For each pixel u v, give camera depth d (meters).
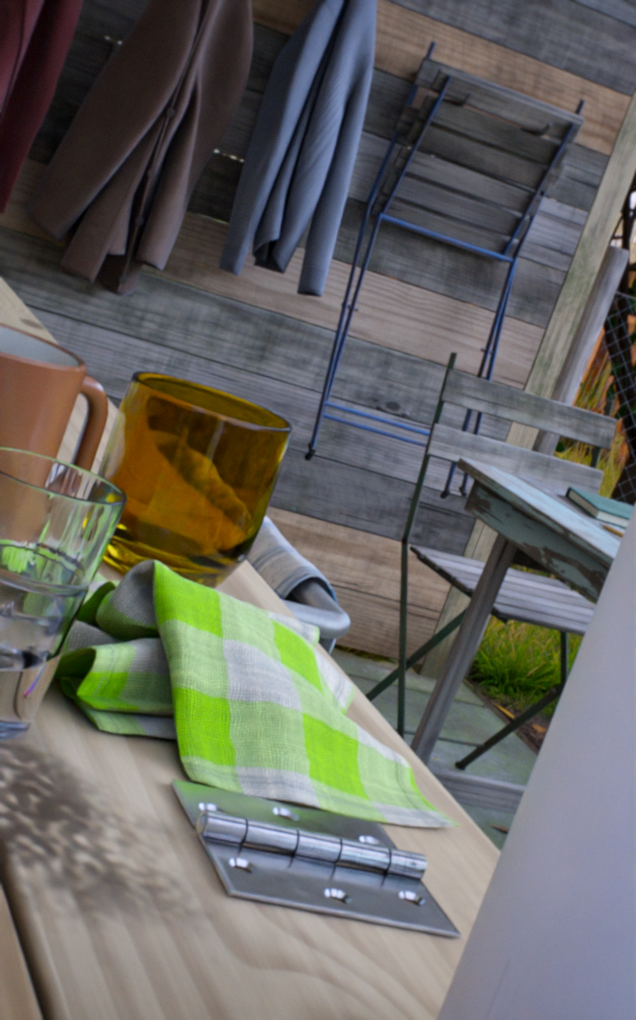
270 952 0.489
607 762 0.400
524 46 4.044
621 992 0.397
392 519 4.274
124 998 0.436
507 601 3.265
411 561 4.321
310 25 3.744
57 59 3.648
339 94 3.784
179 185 3.720
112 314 3.933
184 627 0.632
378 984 0.492
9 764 0.553
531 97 4.082
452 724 4.095
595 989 0.399
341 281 4.071
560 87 4.096
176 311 3.974
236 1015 0.447
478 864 0.611
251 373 4.066
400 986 0.496
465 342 4.204
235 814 0.572
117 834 0.531
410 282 4.121
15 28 3.572
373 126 3.992
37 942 0.451
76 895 0.482
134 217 3.736
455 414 4.245
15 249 3.831
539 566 3.025
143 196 3.710
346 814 0.608
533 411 3.542
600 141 4.162
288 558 1.009
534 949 0.408
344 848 0.561
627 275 5.288
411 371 4.181
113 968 0.449
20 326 1.463
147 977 0.451
